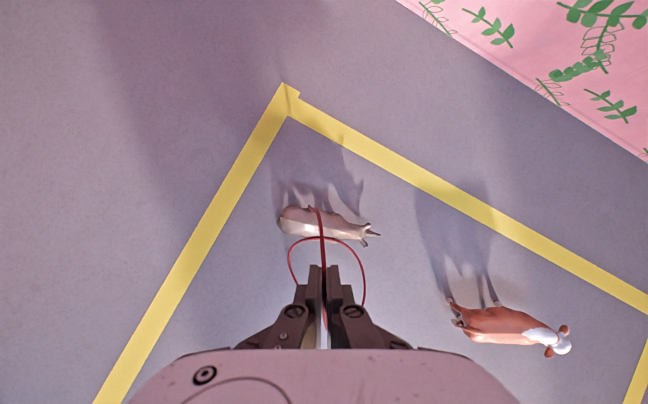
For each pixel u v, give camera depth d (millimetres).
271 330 89
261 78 324
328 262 323
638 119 336
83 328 287
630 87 306
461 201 348
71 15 301
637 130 350
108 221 295
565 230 366
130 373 290
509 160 360
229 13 323
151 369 293
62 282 286
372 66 343
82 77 299
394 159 340
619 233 376
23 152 288
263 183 318
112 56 304
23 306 281
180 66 313
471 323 276
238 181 314
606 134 379
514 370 346
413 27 353
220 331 304
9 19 293
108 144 299
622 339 368
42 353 281
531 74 352
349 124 335
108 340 289
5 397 275
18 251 283
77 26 301
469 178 352
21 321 280
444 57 356
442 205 345
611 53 284
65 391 282
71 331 285
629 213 380
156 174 304
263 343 89
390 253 333
